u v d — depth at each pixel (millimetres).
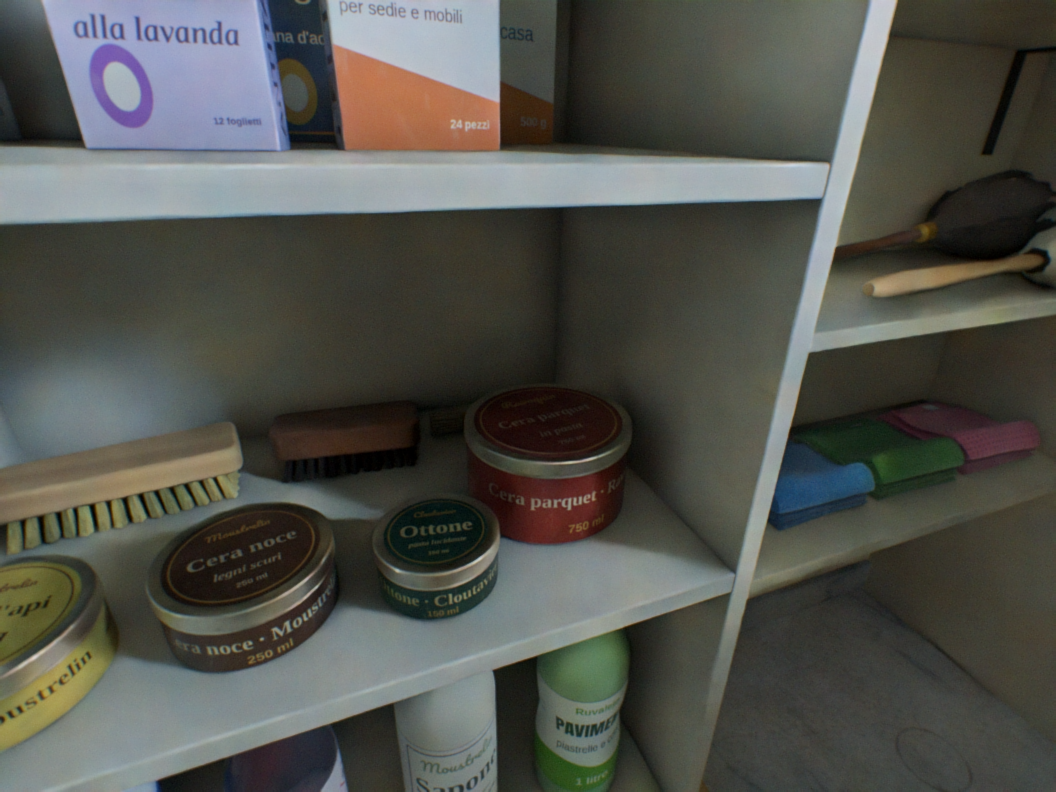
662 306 446
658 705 551
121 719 300
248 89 263
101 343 487
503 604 377
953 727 917
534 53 452
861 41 264
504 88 453
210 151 267
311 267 525
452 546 367
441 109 309
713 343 394
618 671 483
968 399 951
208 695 313
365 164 208
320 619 353
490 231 574
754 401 364
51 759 280
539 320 638
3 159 190
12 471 422
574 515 422
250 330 528
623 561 417
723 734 899
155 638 347
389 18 281
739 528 397
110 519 438
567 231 589
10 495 395
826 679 993
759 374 356
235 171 193
